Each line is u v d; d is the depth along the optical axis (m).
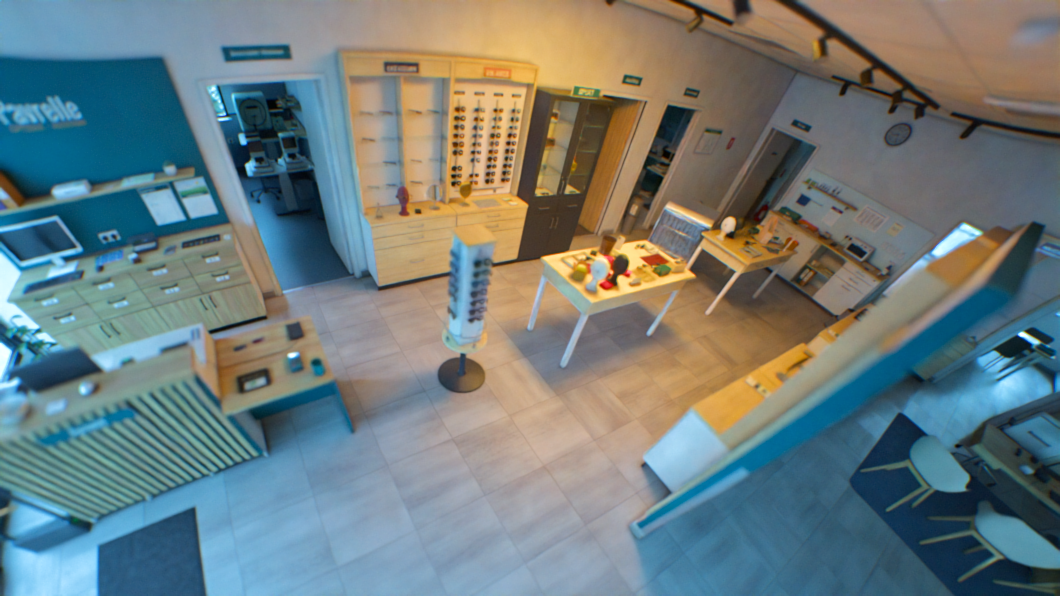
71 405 1.445
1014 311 3.665
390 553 2.316
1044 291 3.416
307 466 2.599
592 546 2.525
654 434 3.234
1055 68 1.267
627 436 3.176
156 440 1.901
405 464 2.721
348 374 3.179
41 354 2.538
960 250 1.507
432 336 3.623
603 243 3.288
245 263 3.059
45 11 1.517
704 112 4.547
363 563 2.255
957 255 1.409
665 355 3.964
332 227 3.992
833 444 3.510
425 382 3.240
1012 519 2.268
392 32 2.409
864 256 4.734
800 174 5.231
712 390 3.723
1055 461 3.560
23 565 1.882
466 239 2.119
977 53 1.262
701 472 2.453
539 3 2.667
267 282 3.542
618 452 3.056
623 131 4.417
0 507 2.003
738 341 4.381
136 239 2.444
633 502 2.782
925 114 3.694
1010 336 3.775
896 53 1.591
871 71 1.927
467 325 2.688
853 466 3.361
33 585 1.833
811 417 1.294
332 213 3.695
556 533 2.550
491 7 2.551
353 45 2.363
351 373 3.191
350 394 3.048
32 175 1.909
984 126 3.135
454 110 3.089
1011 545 2.322
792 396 1.736
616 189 4.993
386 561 2.283
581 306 3.015
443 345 3.563
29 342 2.456
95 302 2.433
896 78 2.101
